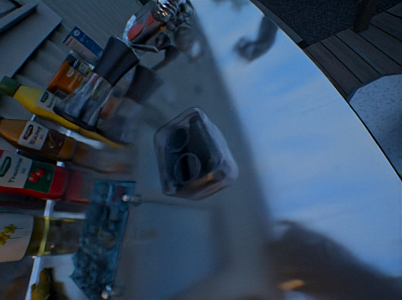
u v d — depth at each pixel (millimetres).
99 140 294
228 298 101
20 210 274
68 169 332
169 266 131
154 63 296
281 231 101
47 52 485
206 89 190
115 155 242
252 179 124
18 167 237
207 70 203
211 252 119
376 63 816
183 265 126
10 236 194
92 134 325
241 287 100
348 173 93
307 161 108
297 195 104
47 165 286
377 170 84
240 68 175
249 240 109
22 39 388
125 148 234
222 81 182
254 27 190
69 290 189
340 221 86
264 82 152
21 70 397
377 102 561
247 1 223
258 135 135
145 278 138
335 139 103
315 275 82
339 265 78
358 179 89
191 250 127
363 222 80
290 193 107
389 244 70
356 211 84
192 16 299
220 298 103
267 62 159
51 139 310
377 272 68
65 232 245
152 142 205
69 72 365
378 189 81
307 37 1146
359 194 86
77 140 366
